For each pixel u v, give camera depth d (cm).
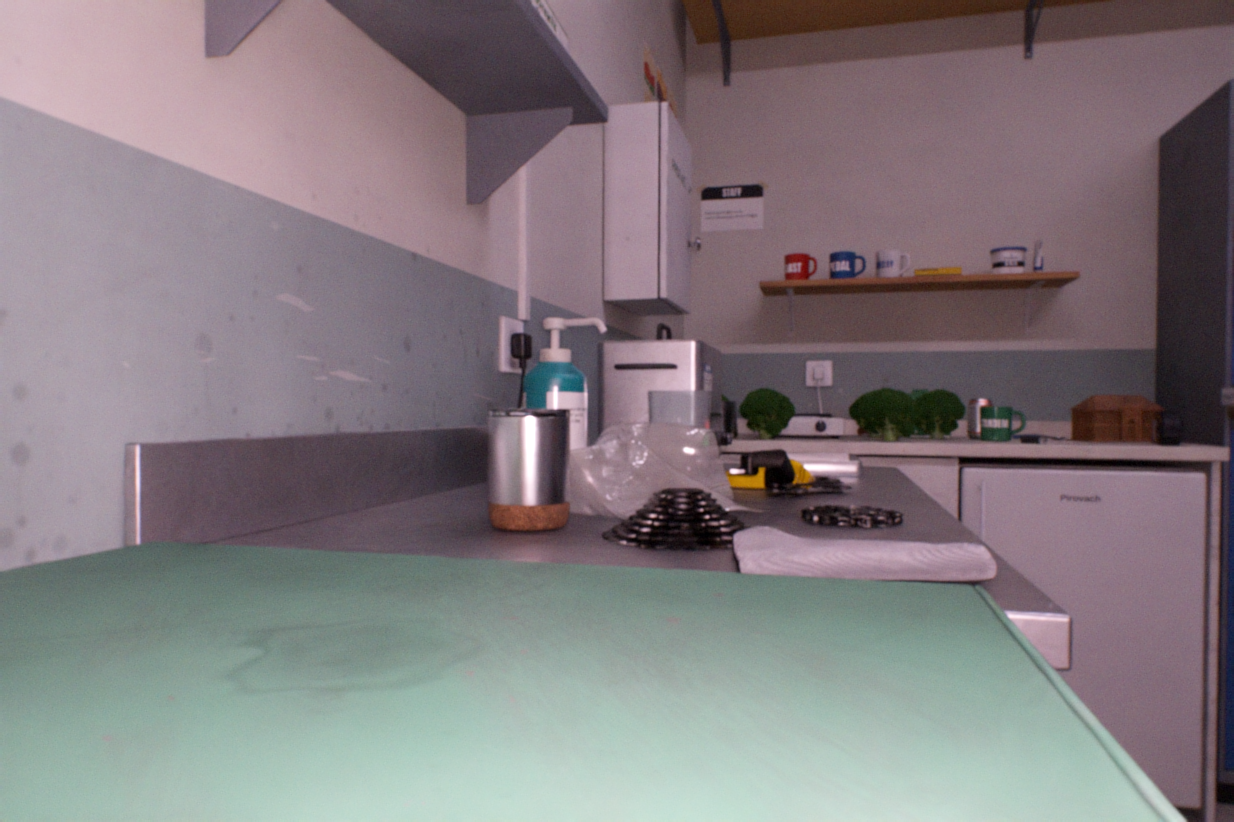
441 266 104.5
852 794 18.9
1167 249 238.1
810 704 24.7
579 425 114.0
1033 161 253.9
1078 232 251.1
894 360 264.8
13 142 49.6
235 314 68.3
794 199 271.9
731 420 234.4
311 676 27.0
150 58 59.6
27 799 18.5
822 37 268.9
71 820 17.6
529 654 29.5
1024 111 254.3
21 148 50.1
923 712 24.1
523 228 130.1
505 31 85.6
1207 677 195.3
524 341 124.5
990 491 204.3
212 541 64.0
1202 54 242.3
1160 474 195.1
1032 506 202.0
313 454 76.4
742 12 256.2
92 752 21.0
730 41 275.8
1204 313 214.3
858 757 20.9
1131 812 18.1
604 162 178.4
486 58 92.3
